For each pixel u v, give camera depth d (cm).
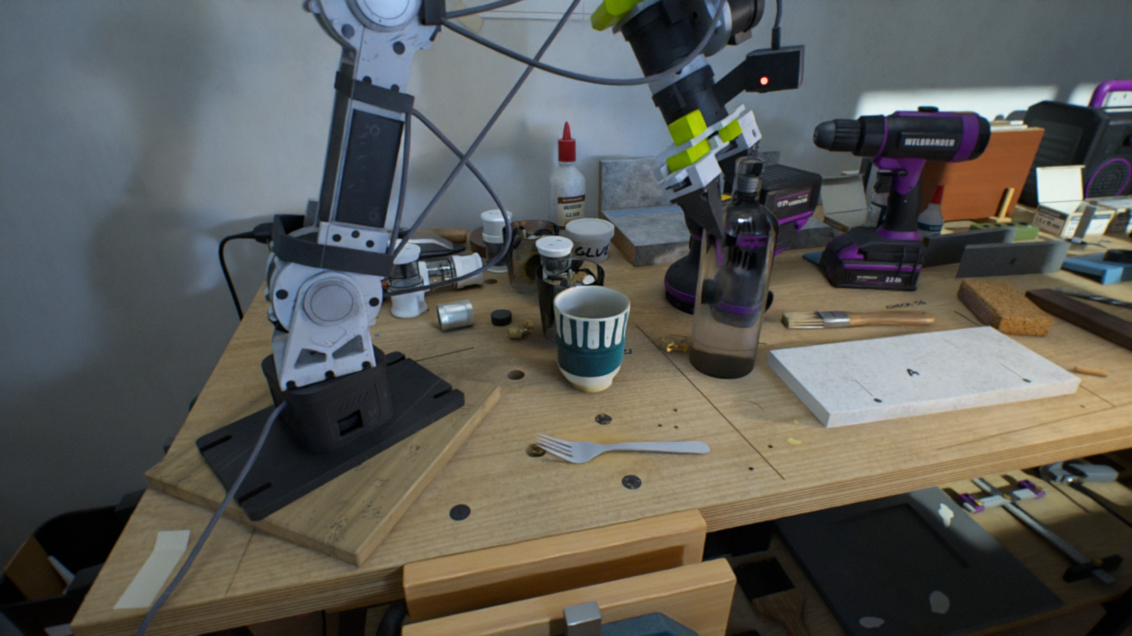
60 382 104.4
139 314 102.0
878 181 81.5
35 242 93.0
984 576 103.8
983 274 88.8
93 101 86.1
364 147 42.2
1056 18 116.8
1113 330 71.3
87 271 96.8
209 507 47.4
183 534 44.7
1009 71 120.0
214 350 108.3
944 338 69.0
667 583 41.7
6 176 87.9
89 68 84.1
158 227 96.2
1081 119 108.6
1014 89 122.3
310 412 47.6
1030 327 72.1
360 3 37.9
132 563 43.2
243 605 41.5
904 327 75.1
